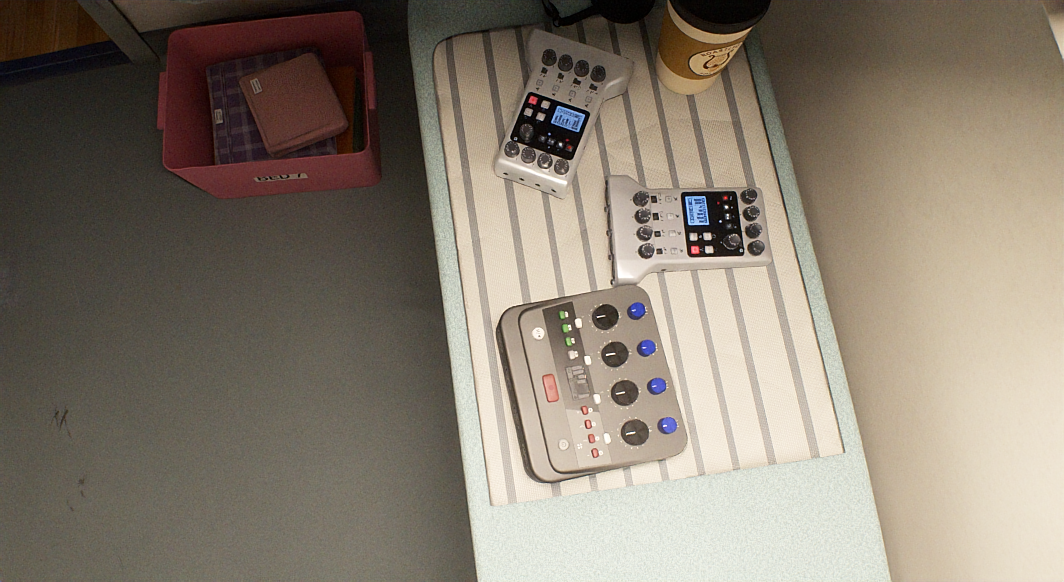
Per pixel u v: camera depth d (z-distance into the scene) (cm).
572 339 67.6
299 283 164.1
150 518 152.1
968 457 64.0
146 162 171.5
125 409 157.7
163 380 159.2
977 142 57.1
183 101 158.7
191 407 157.7
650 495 68.3
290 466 154.5
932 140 63.3
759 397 70.1
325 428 156.4
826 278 88.7
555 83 74.3
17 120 174.8
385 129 172.9
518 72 78.6
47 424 156.9
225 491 153.4
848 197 80.4
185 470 154.5
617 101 77.7
